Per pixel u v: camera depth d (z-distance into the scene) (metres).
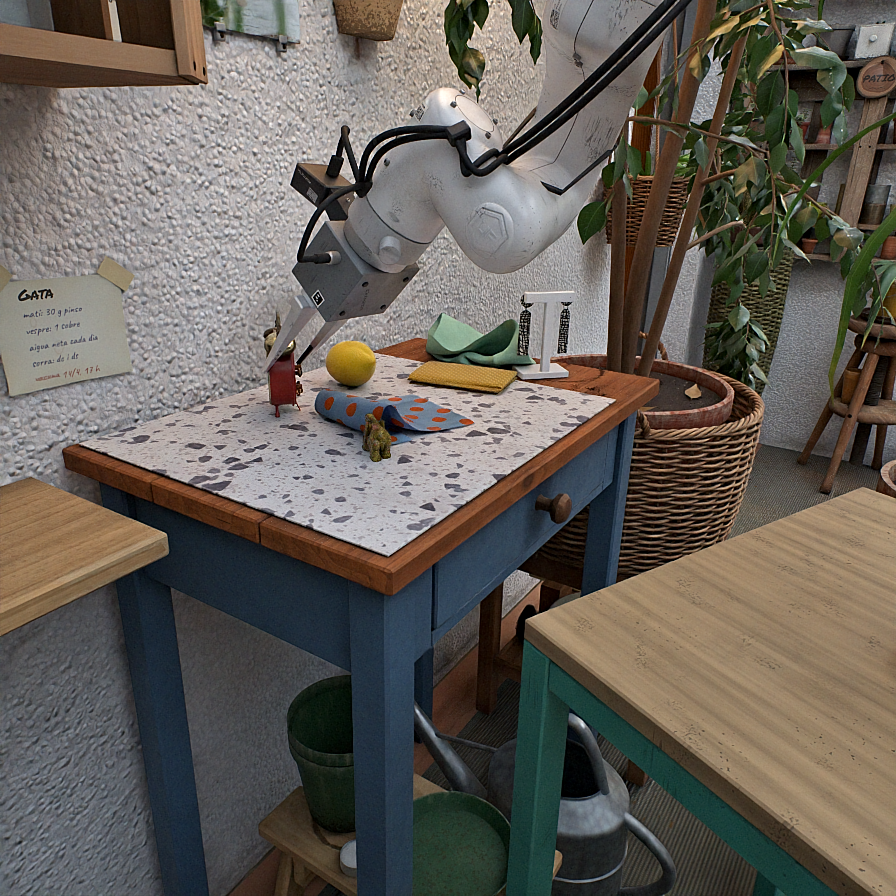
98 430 0.763
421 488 0.641
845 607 0.509
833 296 2.636
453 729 1.435
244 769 1.084
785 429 2.859
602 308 1.893
